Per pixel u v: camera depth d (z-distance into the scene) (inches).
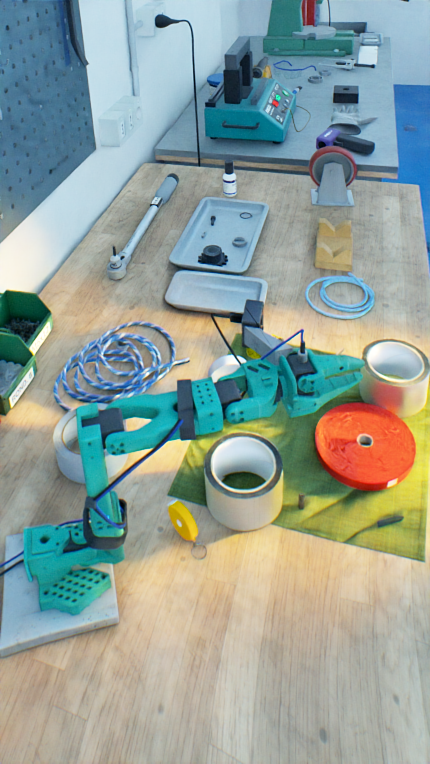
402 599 27.92
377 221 59.75
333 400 39.89
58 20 53.66
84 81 58.96
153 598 28.70
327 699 24.91
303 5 130.50
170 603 28.44
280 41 116.04
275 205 63.54
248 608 28.02
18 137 48.34
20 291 47.80
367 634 26.71
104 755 24.10
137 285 52.37
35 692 25.65
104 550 29.33
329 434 36.64
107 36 65.10
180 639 26.92
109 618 27.40
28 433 38.75
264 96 81.34
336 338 45.24
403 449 35.21
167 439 26.30
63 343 46.35
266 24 163.63
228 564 30.17
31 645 26.87
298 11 115.44
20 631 27.02
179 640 26.89
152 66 78.95
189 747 24.04
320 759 23.77
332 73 103.62
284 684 25.30
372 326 46.21
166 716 24.70
